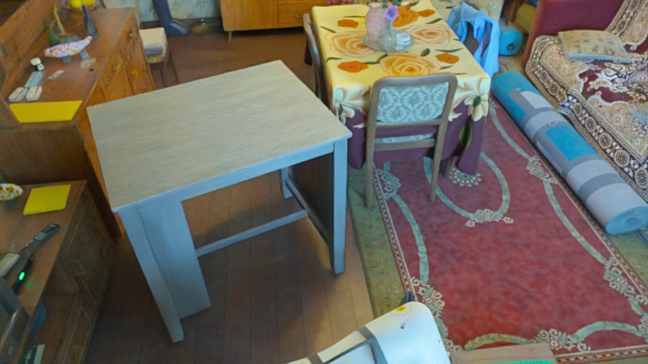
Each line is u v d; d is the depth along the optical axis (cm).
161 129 200.5
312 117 204.8
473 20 285.7
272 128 199.2
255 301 242.5
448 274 252.0
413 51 284.2
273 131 197.5
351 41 296.8
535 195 296.9
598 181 276.0
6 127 213.8
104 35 289.4
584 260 257.0
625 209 257.8
